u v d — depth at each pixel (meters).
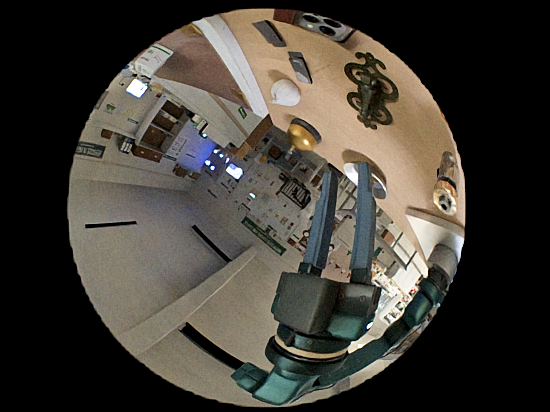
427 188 0.159
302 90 0.218
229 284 2.757
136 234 1.998
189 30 0.090
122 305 0.913
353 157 0.312
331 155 0.396
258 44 0.144
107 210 1.701
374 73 0.088
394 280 3.266
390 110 0.121
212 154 4.856
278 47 0.136
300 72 0.167
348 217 1.633
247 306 2.503
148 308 1.207
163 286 1.681
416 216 0.227
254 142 2.339
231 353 1.389
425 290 0.156
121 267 1.314
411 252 2.880
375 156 0.238
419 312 0.138
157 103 2.067
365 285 0.078
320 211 0.147
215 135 1.501
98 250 1.098
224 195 4.835
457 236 0.089
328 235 0.141
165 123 2.680
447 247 0.138
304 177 4.339
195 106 1.024
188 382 0.571
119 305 0.872
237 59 0.193
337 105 0.196
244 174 4.452
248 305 2.544
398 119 0.122
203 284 2.030
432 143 0.092
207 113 1.190
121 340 0.378
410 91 0.067
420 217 0.214
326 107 0.222
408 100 0.081
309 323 0.072
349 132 0.241
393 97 0.097
